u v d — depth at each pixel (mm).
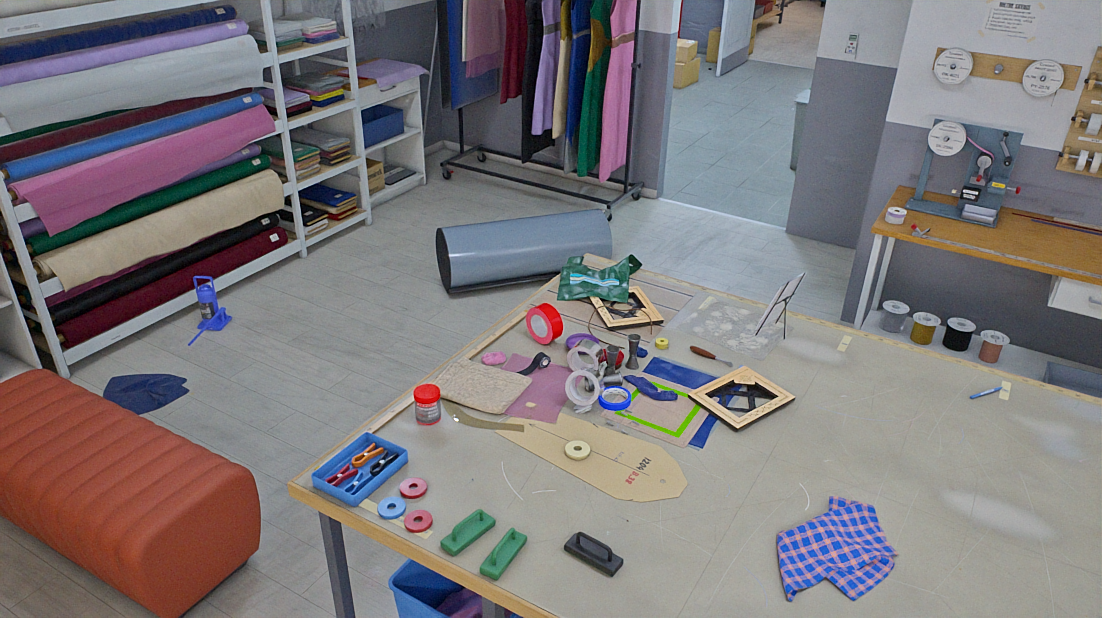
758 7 11482
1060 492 2174
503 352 2682
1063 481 2212
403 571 2486
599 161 5835
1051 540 2024
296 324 4490
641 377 2564
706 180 6500
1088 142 3565
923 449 2312
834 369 2646
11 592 2903
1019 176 3777
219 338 4350
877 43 4878
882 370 2649
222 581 2950
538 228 4820
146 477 2764
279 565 3039
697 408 2446
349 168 5294
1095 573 1936
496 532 1999
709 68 9459
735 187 6388
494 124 6615
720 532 2018
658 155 5978
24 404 3086
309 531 3188
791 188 6401
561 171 6470
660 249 5410
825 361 2685
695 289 3084
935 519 2076
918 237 3537
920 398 2522
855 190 5322
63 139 3814
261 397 3917
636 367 2617
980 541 2015
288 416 3798
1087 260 3385
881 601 1849
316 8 5396
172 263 4470
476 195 6116
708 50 9759
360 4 5721
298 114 4872
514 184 6323
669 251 5388
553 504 2086
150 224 4190
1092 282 3261
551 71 5617
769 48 10540
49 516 2710
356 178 5494
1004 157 3606
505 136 6610
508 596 1835
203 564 2779
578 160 5648
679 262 5255
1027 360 3971
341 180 5715
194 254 4574
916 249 4162
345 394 3955
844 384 2576
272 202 4800
